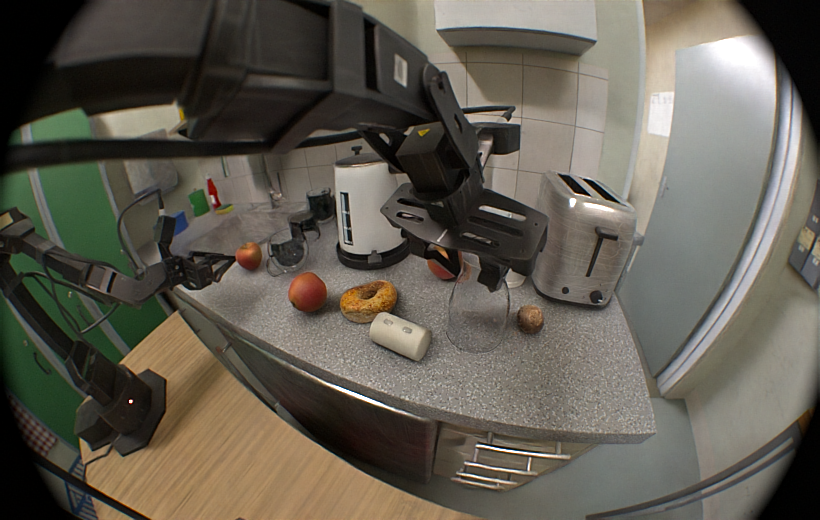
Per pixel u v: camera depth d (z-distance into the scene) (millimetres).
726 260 523
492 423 243
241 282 489
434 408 262
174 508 127
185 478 175
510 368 297
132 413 198
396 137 159
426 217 202
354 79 63
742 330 443
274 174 924
